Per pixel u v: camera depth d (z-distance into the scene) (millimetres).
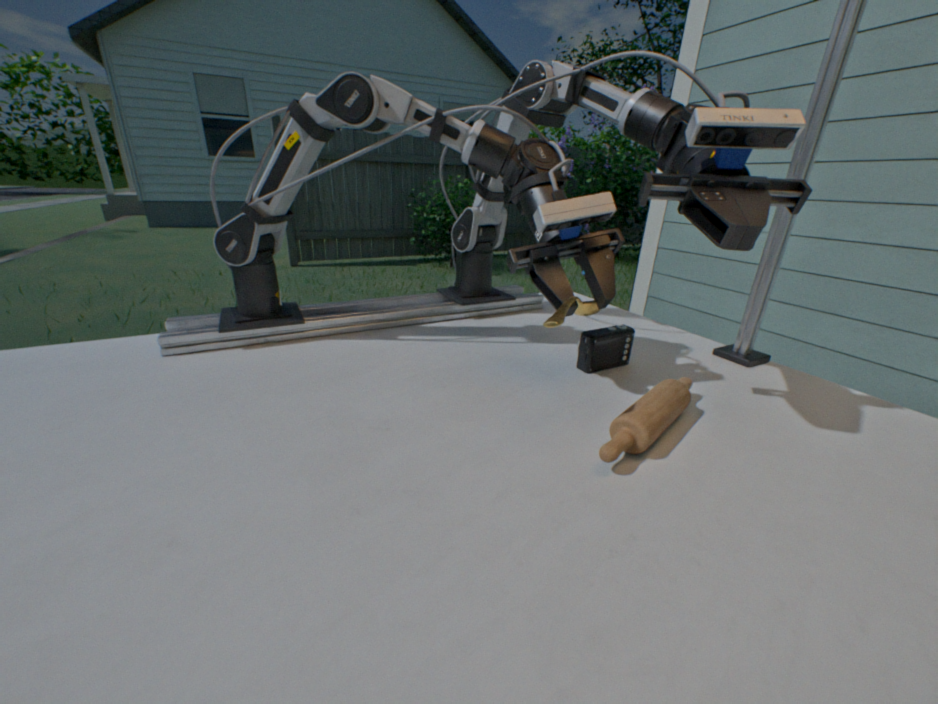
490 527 332
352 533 323
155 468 388
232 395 521
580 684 229
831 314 1348
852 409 529
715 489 381
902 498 377
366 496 361
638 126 527
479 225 815
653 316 1965
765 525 342
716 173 412
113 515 334
